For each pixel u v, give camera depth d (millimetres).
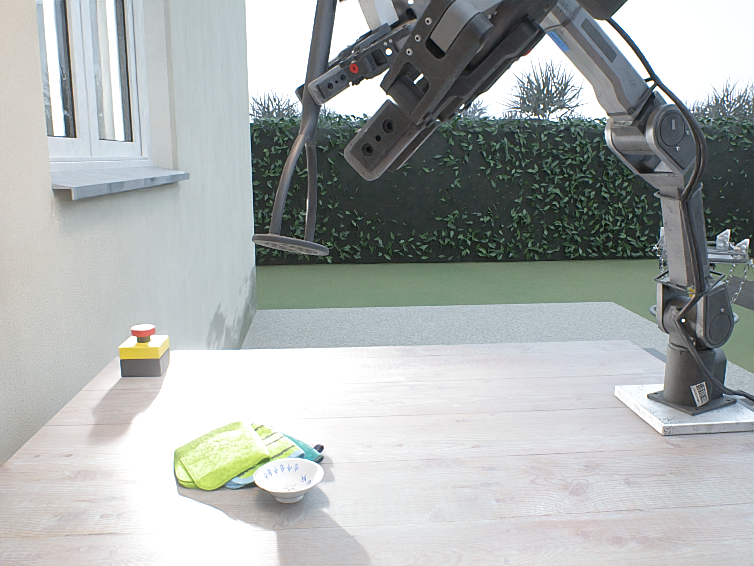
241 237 3974
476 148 6659
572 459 774
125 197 1667
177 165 2281
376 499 687
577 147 6727
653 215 6983
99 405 947
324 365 1131
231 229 3557
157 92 2225
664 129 748
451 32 243
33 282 1127
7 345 1028
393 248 6824
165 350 1105
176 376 1075
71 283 1299
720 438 826
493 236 6869
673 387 891
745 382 3206
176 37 2274
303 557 586
